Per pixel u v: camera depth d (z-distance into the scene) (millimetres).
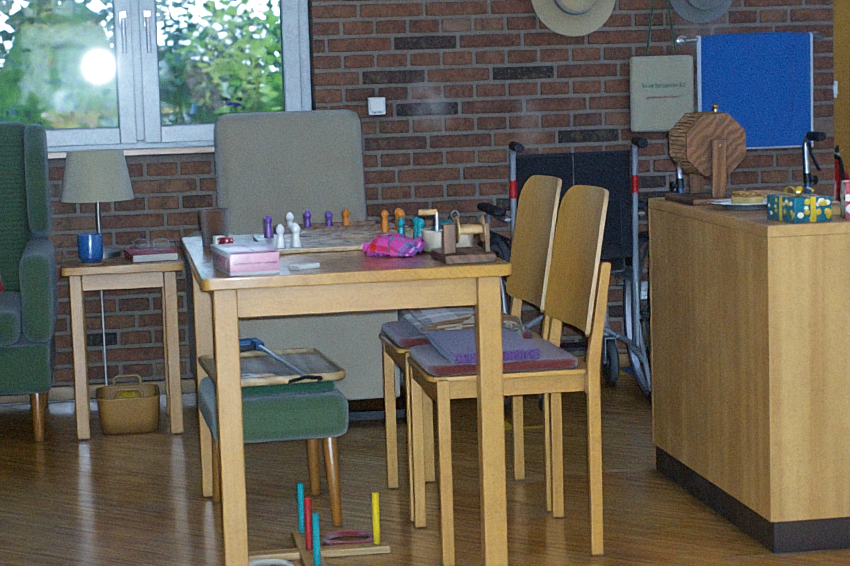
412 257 4617
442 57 7177
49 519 5191
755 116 7317
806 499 4595
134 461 5923
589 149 7309
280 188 6871
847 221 4549
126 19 7040
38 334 6204
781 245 4513
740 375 4755
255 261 4345
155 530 5030
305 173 6891
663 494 5257
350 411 6383
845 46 10856
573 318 4819
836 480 4602
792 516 4593
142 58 7074
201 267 4541
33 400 6263
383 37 7131
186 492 5468
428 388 4666
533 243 5309
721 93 7284
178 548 4834
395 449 5410
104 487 5568
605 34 7269
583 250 4796
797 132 7353
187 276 6722
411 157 7199
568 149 7295
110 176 6412
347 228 5289
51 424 6589
